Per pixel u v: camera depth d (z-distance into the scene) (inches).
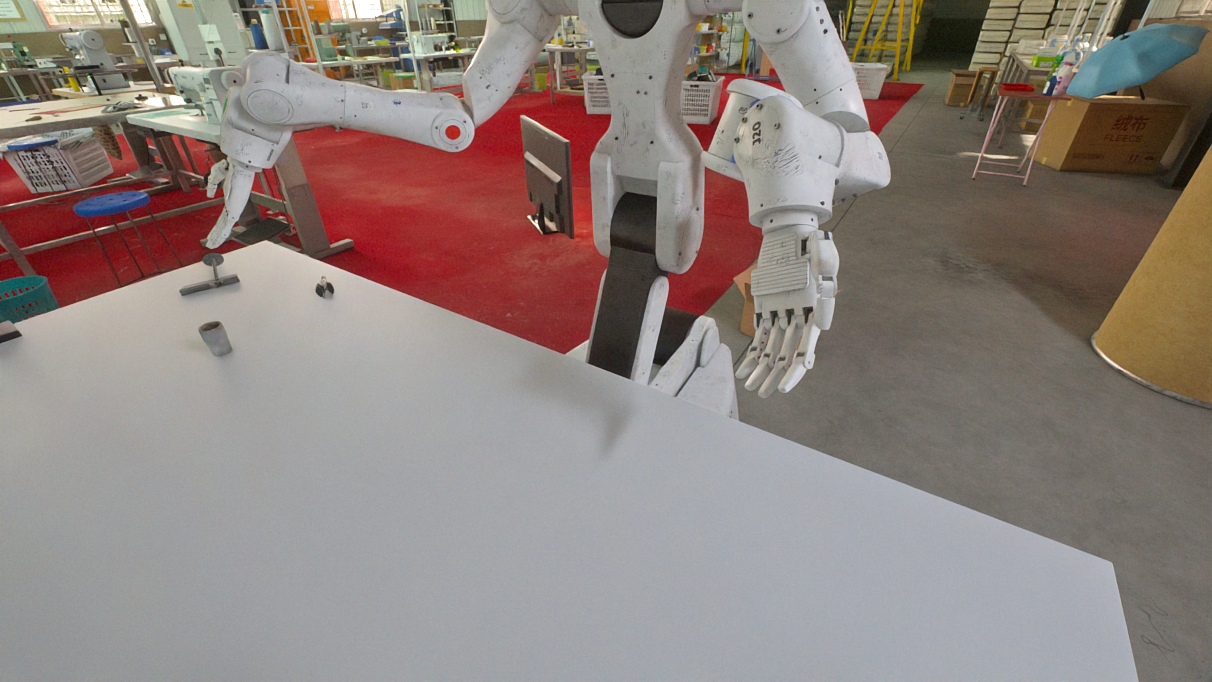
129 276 105.64
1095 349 78.55
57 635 15.32
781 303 19.03
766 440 22.46
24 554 17.71
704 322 52.30
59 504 19.62
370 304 33.53
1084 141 166.41
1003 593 16.31
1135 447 61.04
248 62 31.95
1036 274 102.68
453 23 542.77
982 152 162.23
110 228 111.50
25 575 17.02
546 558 17.63
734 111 20.84
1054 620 15.53
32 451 22.11
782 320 19.15
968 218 131.47
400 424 23.55
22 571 17.15
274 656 14.88
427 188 158.24
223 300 34.23
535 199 130.91
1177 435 62.67
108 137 146.19
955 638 15.15
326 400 25.07
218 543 18.16
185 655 14.88
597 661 14.76
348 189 158.49
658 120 34.00
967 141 213.61
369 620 15.81
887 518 18.88
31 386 26.17
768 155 18.33
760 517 19.00
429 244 118.68
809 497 19.76
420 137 37.30
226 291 35.38
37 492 20.13
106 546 18.03
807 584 16.71
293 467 21.30
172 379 26.63
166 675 14.40
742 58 471.24
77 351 29.00
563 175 107.88
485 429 23.22
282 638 15.32
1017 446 61.53
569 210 110.20
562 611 16.04
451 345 29.22
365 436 22.88
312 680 14.33
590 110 277.37
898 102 311.99
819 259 16.27
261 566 17.39
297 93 31.80
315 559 17.62
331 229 128.05
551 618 15.85
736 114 20.78
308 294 34.85
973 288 97.52
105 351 28.98
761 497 19.79
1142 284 71.29
